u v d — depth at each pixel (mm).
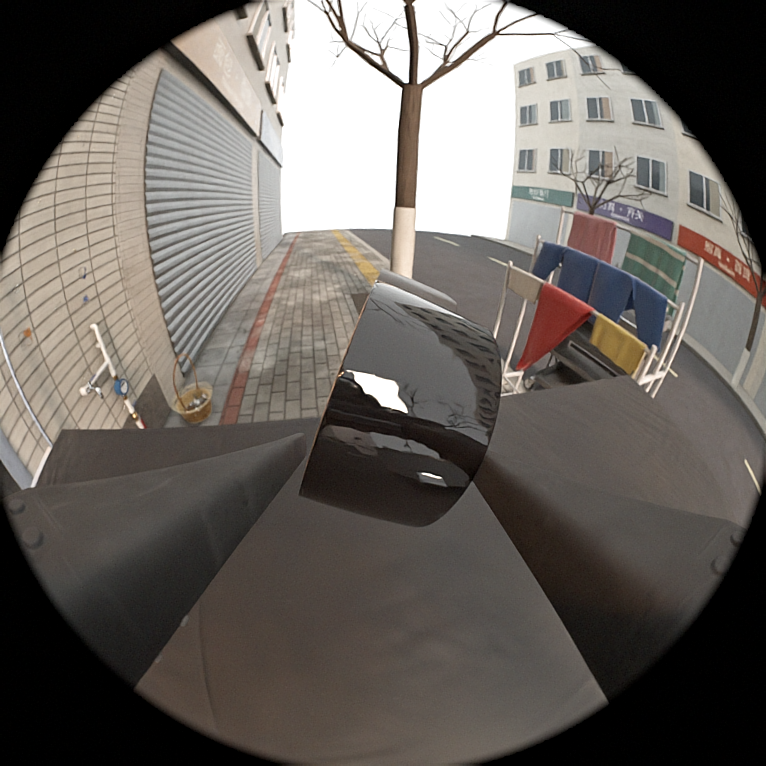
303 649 134
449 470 77
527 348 1204
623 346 675
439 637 148
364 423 73
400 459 75
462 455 77
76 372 638
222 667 98
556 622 138
